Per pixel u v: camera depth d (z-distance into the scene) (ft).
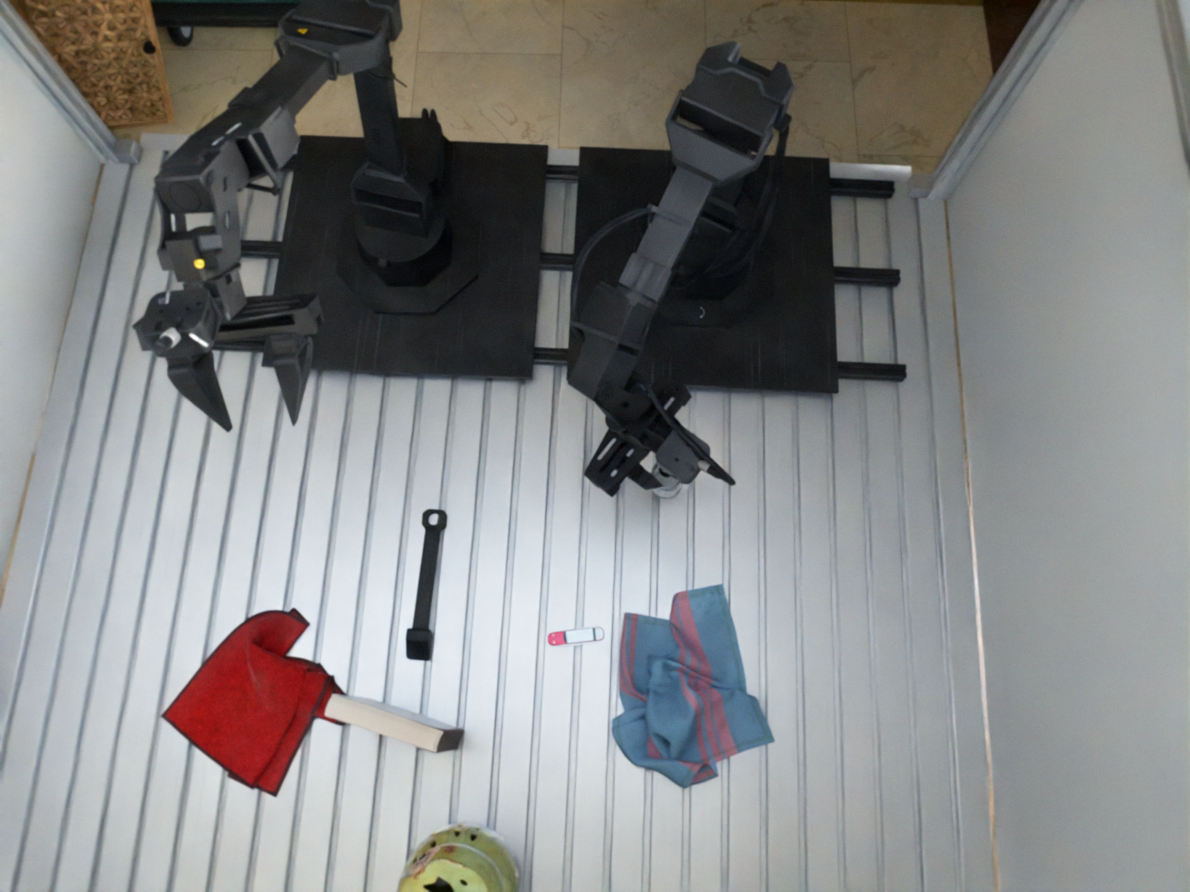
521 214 4.468
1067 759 3.207
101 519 4.086
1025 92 3.774
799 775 3.833
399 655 3.925
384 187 3.859
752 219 3.751
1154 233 2.838
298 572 4.025
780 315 4.322
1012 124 3.887
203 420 4.229
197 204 2.385
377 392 4.279
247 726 3.814
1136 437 2.891
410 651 3.890
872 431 4.247
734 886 3.668
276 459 4.177
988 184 4.113
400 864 3.679
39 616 3.955
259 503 4.116
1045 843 3.325
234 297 2.492
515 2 8.523
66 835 3.696
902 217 4.585
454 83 8.246
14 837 3.688
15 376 4.022
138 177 4.610
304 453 4.188
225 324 2.597
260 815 3.764
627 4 8.529
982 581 3.992
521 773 3.788
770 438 4.232
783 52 8.386
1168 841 2.620
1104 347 3.101
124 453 4.178
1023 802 3.511
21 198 3.998
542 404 4.270
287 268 4.369
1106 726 2.976
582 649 3.941
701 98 2.963
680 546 4.078
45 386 4.250
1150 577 2.781
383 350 4.248
